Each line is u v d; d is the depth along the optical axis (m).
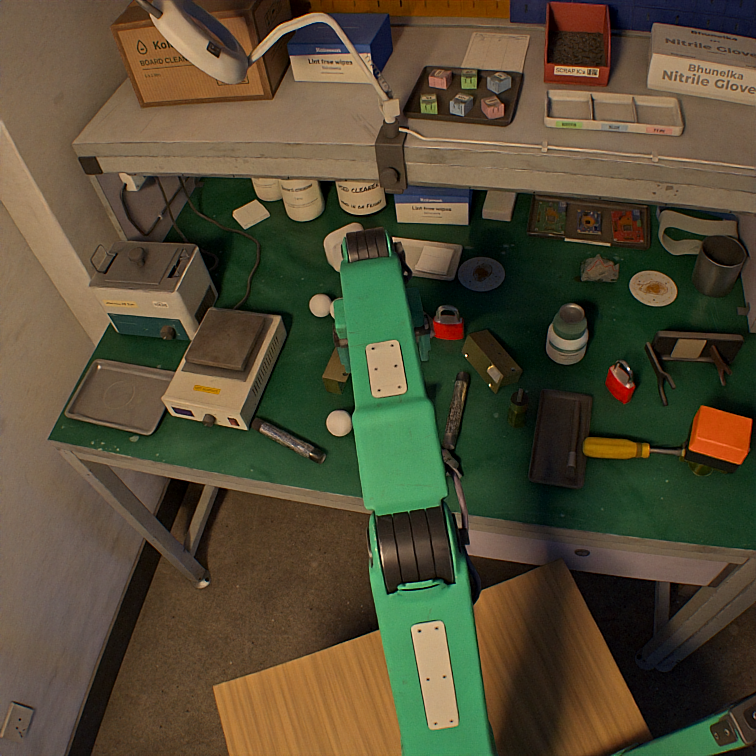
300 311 1.264
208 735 1.531
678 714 1.441
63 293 1.325
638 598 1.630
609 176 0.940
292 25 0.808
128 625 1.684
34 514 1.309
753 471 0.967
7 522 1.226
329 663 0.964
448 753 0.582
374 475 0.574
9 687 1.227
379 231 0.742
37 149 1.061
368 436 0.588
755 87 0.949
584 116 0.983
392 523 0.548
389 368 0.627
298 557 1.804
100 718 1.555
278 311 1.270
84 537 1.491
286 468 1.064
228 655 1.654
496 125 0.987
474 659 0.563
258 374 1.118
